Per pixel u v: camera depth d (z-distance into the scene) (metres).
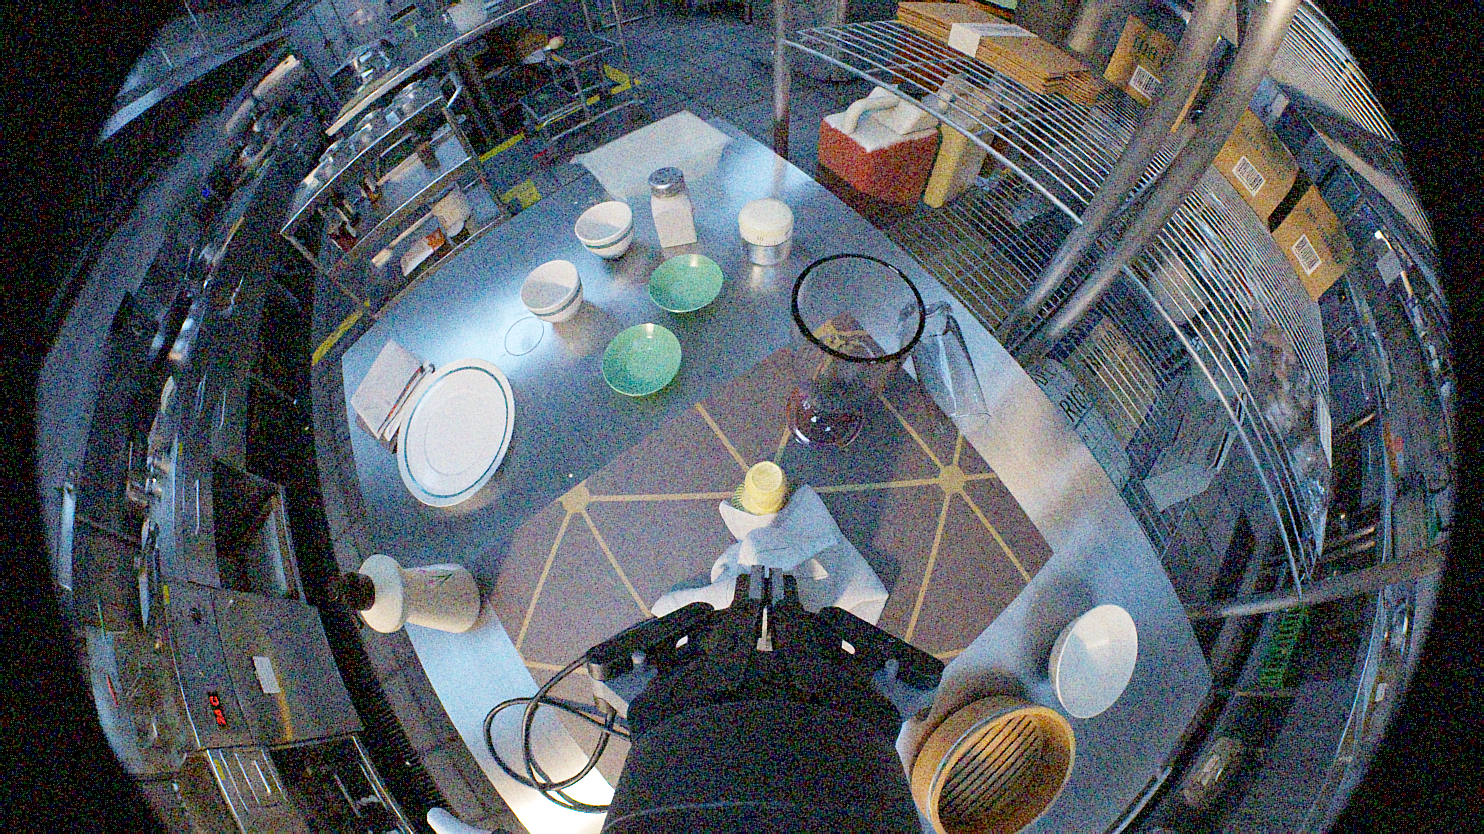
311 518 1.205
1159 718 0.270
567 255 0.516
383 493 0.411
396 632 1.060
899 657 0.133
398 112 0.828
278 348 1.575
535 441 0.427
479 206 1.492
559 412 0.437
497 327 0.482
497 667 0.344
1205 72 0.243
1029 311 0.420
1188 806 0.465
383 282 1.391
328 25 1.712
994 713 0.270
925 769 0.273
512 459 0.420
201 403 0.644
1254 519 1.011
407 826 0.629
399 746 0.899
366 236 1.031
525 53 2.020
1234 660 0.801
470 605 0.343
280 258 1.668
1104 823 0.226
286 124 1.588
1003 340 0.485
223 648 0.411
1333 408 0.694
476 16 1.200
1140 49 0.341
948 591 0.359
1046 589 0.351
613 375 0.433
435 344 0.481
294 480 1.279
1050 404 0.419
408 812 0.785
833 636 0.160
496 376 0.440
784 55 0.453
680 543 0.386
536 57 1.875
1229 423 0.437
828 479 0.401
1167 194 0.193
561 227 0.537
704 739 0.074
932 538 0.377
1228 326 0.254
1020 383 0.429
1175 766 0.693
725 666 0.121
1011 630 0.341
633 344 0.451
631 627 0.355
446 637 0.353
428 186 1.082
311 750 0.577
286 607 0.790
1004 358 0.441
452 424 0.434
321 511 1.214
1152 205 0.214
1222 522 1.040
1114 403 0.947
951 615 0.351
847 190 0.647
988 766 0.291
